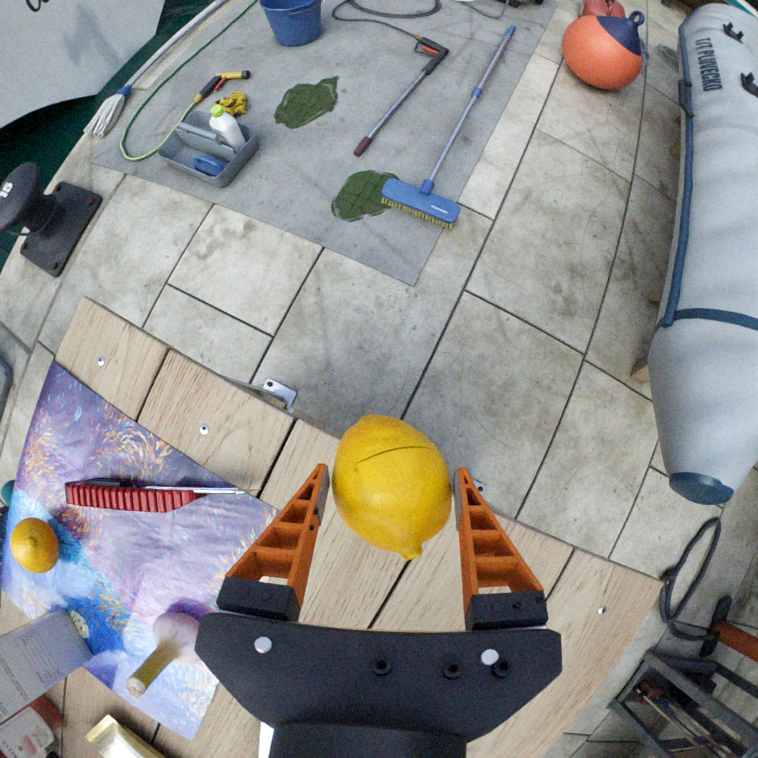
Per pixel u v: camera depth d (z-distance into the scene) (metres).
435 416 1.186
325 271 1.242
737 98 0.576
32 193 0.965
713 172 0.629
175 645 0.276
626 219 1.260
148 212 1.285
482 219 1.258
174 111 1.340
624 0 1.489
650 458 1.158
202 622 0.115
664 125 1.327
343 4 1.416
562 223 1.256
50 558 0.288
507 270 1.236
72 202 1.272
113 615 0.314
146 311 1.238
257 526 0.331
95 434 0.341
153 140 1.323
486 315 1.219
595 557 0.324
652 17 1.474
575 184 1.276
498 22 1.394
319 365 1.208
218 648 0.104
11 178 0.934
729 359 0.527
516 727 0.300
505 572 0.145
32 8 1.141
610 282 1.231
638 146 1.309
